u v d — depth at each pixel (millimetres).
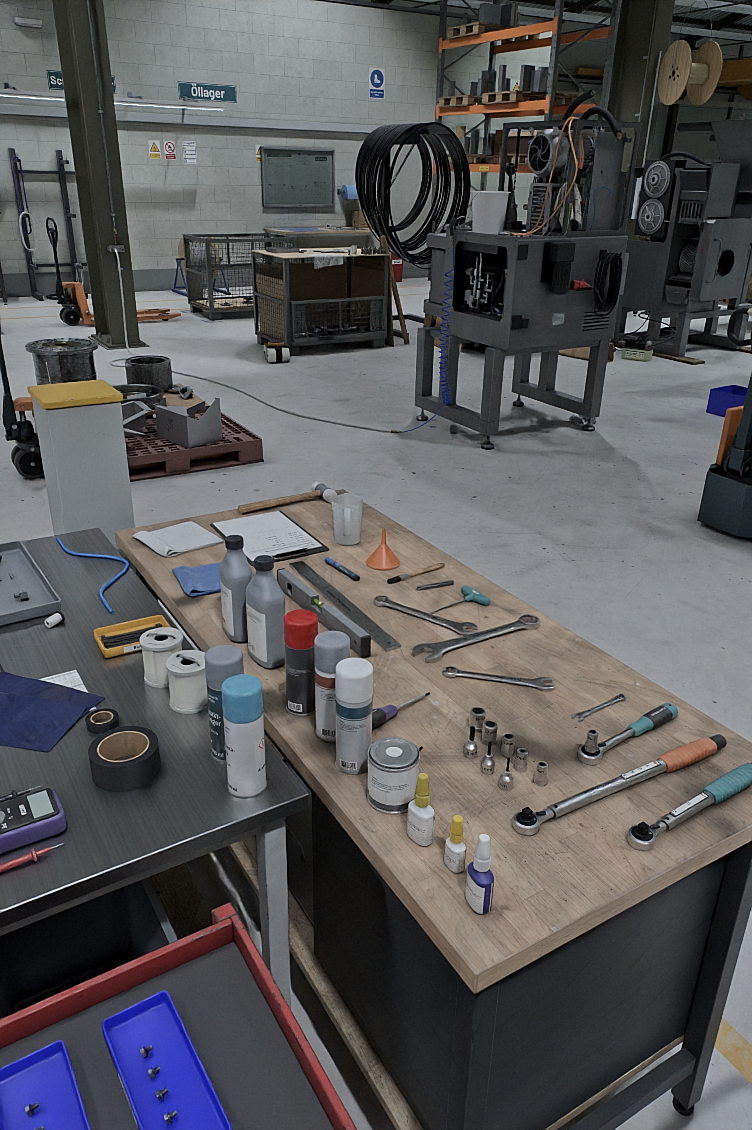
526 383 7133
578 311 5967
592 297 5985
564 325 5948
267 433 6391
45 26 11266
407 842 1325
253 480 5434
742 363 9045
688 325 9050
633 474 5687
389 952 1560
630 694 1713
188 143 12679
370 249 9015
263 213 13646
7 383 5138
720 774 1492
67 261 12426
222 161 13025
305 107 13373
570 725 1612
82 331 9983
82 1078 1018
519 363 7100
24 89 11397
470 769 1488
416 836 1314
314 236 13434
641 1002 1614
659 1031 1709
